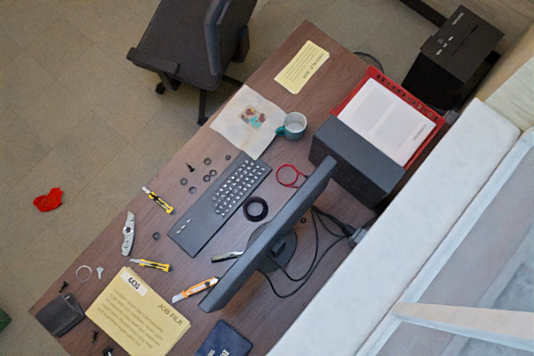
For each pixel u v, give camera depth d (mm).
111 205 2318
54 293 1486
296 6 2614
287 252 1502
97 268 1504
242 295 1478
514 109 1318
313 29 1734
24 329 2161
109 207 2315
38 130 2432
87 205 2319
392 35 2557
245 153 1587
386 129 1593
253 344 1438
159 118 2441
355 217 1541
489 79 1905
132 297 1468
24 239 2276
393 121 1601
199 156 1605
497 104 1355
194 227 1521
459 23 2018
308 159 1583
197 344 1439
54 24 2605
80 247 2263
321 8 2609
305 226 1535
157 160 2378
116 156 2387
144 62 1785
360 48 2537
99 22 2604
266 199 1561
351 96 1654
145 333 1438
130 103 2466
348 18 2589
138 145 2402
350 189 1513
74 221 2298
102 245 1526
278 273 1495
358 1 2619
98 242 1529
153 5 2629
